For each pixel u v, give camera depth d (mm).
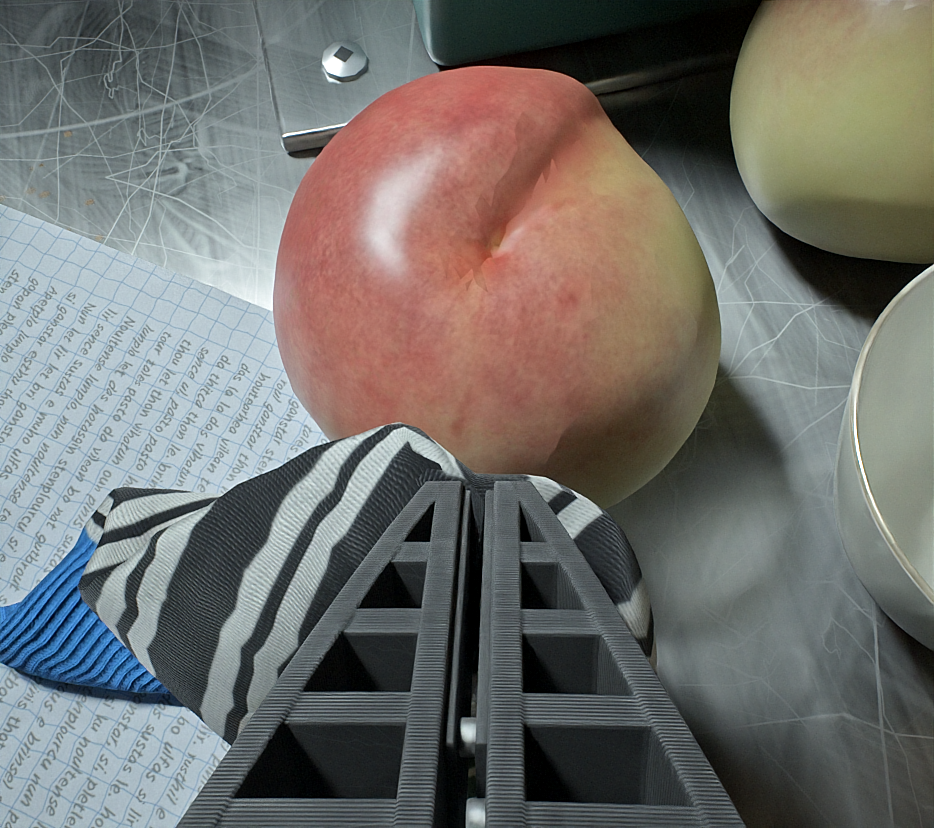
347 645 91
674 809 72
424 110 152
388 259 144
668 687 191
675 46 245
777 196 200
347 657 92
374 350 145
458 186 145
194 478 206
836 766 185
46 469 207
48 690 190
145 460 208
